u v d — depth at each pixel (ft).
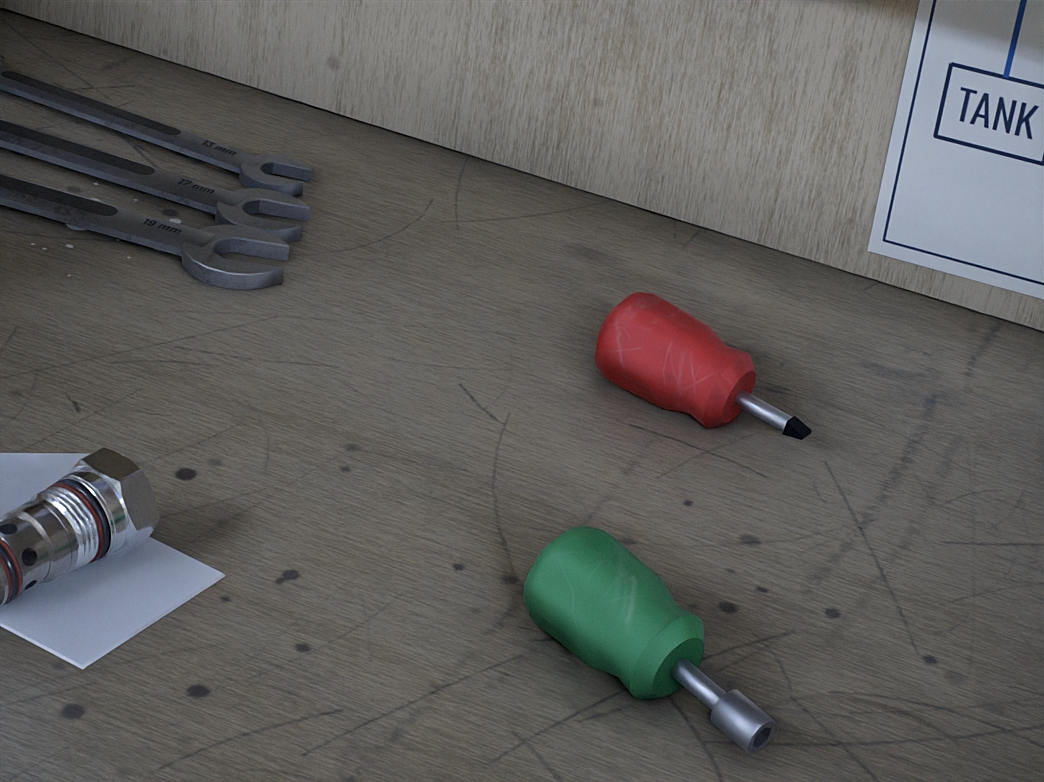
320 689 2.547
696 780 2.508
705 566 2.849
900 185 3.478
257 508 2.818
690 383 3.087
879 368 3.328
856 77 3.441
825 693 2.670
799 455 3.098
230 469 2.880
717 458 3.063
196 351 3.103
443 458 2.969
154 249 3.320
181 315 3.176
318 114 3.773
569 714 2.571
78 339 3.086
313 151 3.658
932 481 3.091
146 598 2.634
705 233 3.611
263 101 3.784
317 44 3.743
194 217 3.418
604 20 3.550
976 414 3.257
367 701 2.541
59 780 2.369
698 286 3.461
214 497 2.825
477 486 2.926
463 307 3.307
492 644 2.657
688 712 2.604
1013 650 2.794
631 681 2.574
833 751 2.584
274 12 3.750
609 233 3.565
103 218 3.324
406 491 2.894
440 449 2.986
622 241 3.549
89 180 3.468
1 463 2.816
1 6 3.932
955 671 2.742
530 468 2.978
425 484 2.913
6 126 3.522
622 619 2.581
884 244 3.522
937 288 3.521
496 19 3.614
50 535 2.579
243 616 2.636
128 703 2.483
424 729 2.515
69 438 2.888
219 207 3.406
